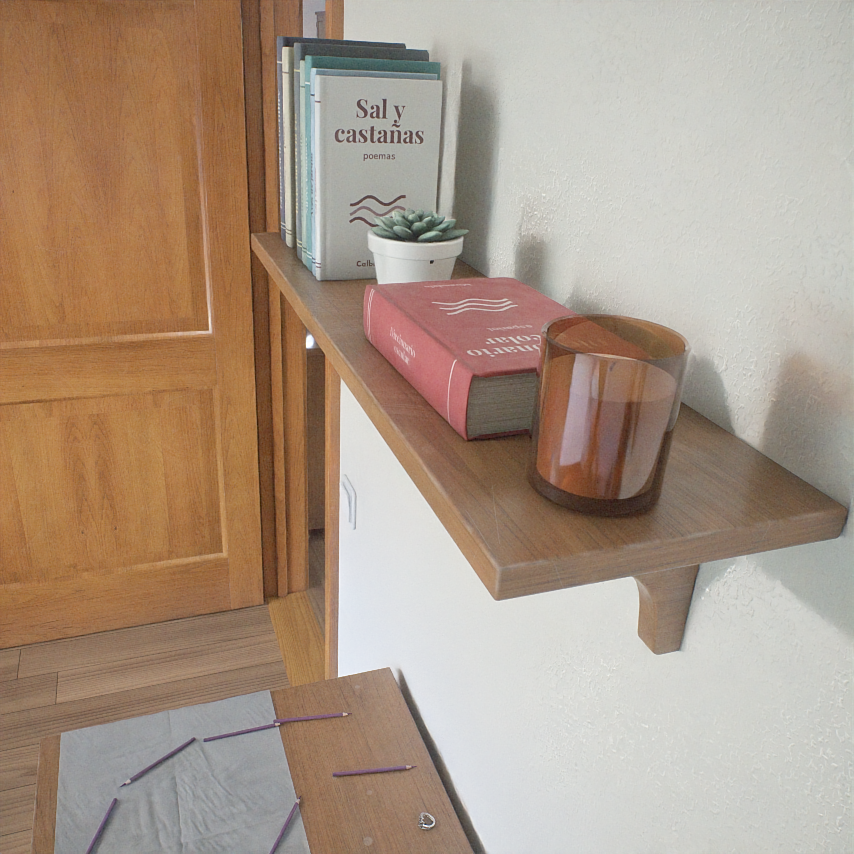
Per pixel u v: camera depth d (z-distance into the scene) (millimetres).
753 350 497
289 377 2616
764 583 508
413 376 551
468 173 872
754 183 483
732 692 548
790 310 466
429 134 772
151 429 2485
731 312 512
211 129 2188
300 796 1079
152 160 2174
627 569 399
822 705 473
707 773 582
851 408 433
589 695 735
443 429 502
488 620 945
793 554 483
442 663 1118
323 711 1224
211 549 2737
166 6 2038
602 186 634
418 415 519
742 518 422
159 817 1043
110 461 2483
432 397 523
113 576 2646
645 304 596
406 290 621
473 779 1047
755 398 500
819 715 476
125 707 2430
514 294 626
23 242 2150
